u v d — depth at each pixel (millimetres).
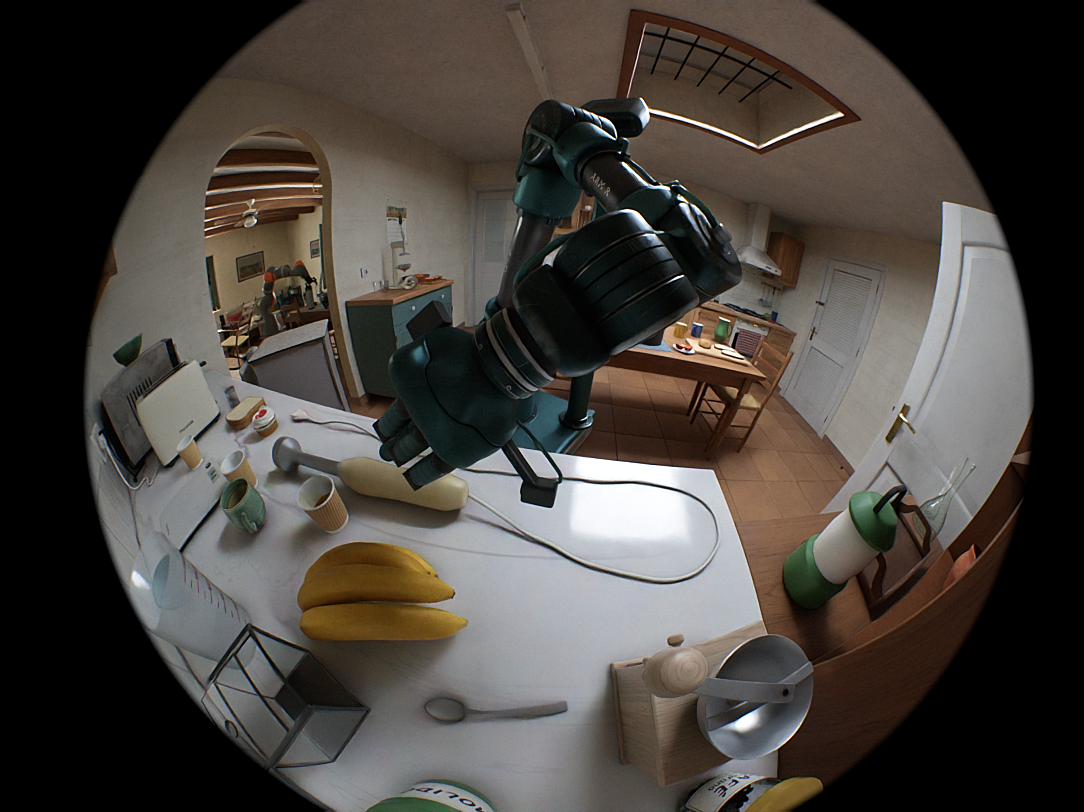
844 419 1784
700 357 1414
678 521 344
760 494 1475
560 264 146
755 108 843
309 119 480
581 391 631
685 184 2470
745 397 1739
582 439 715
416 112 1081
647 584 262
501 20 305
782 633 169
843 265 1659
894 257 893
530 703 138
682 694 55
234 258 2160
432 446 154
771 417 2412
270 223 2737
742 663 99
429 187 2036
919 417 382
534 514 344
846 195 905
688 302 130
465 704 127
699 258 152
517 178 297
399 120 1132
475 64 645
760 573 255
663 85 936
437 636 156
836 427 1892
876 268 1173
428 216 2221
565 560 288
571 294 153
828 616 161
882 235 957
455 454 154
